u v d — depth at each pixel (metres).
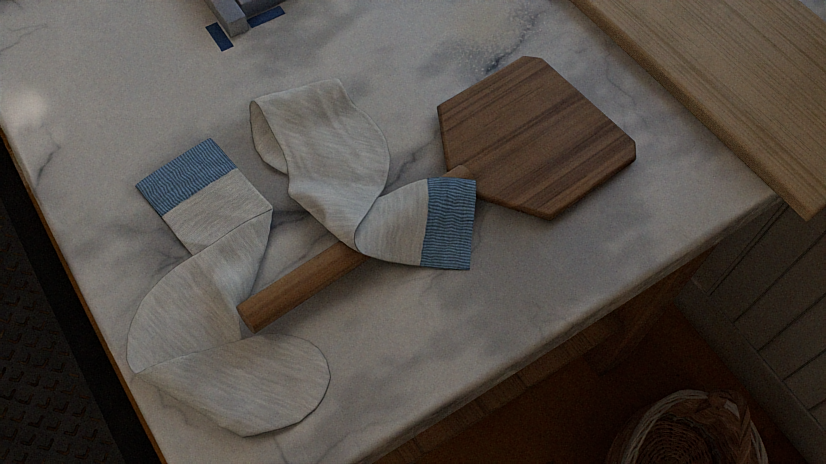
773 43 0.721
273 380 0.568
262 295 0.566
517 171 0.646
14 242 1.529
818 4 0.774
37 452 1.340
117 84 0.692
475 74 0.712
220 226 0.626
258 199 0.638
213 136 0.669
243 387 0.560
